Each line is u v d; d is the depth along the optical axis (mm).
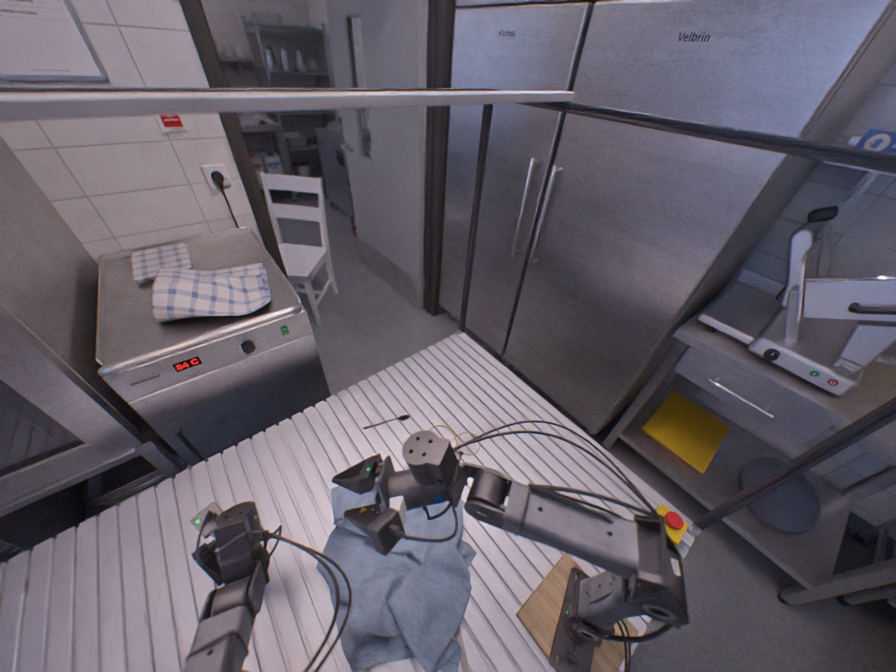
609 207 1223
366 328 2471
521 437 1040
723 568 1413
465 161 1734
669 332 1286
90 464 862
